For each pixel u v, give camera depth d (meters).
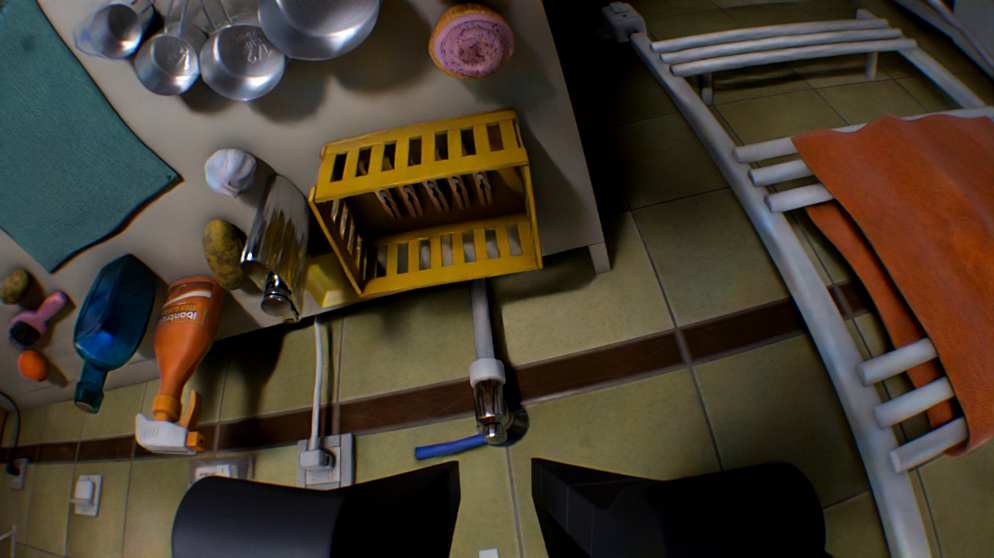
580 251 0.677
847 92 0.748
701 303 0.583
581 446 0.519
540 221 0.563
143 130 0.398
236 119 0.414
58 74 0.315
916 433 0.410
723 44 0.718
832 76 0.785
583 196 0.541
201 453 0.628
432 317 0.672
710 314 0.572
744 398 0.501
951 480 0.362
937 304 0.362
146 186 0.443
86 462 0.671
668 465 0.481
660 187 0.712
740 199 0.561
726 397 0.507
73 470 0.665
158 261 0.534
